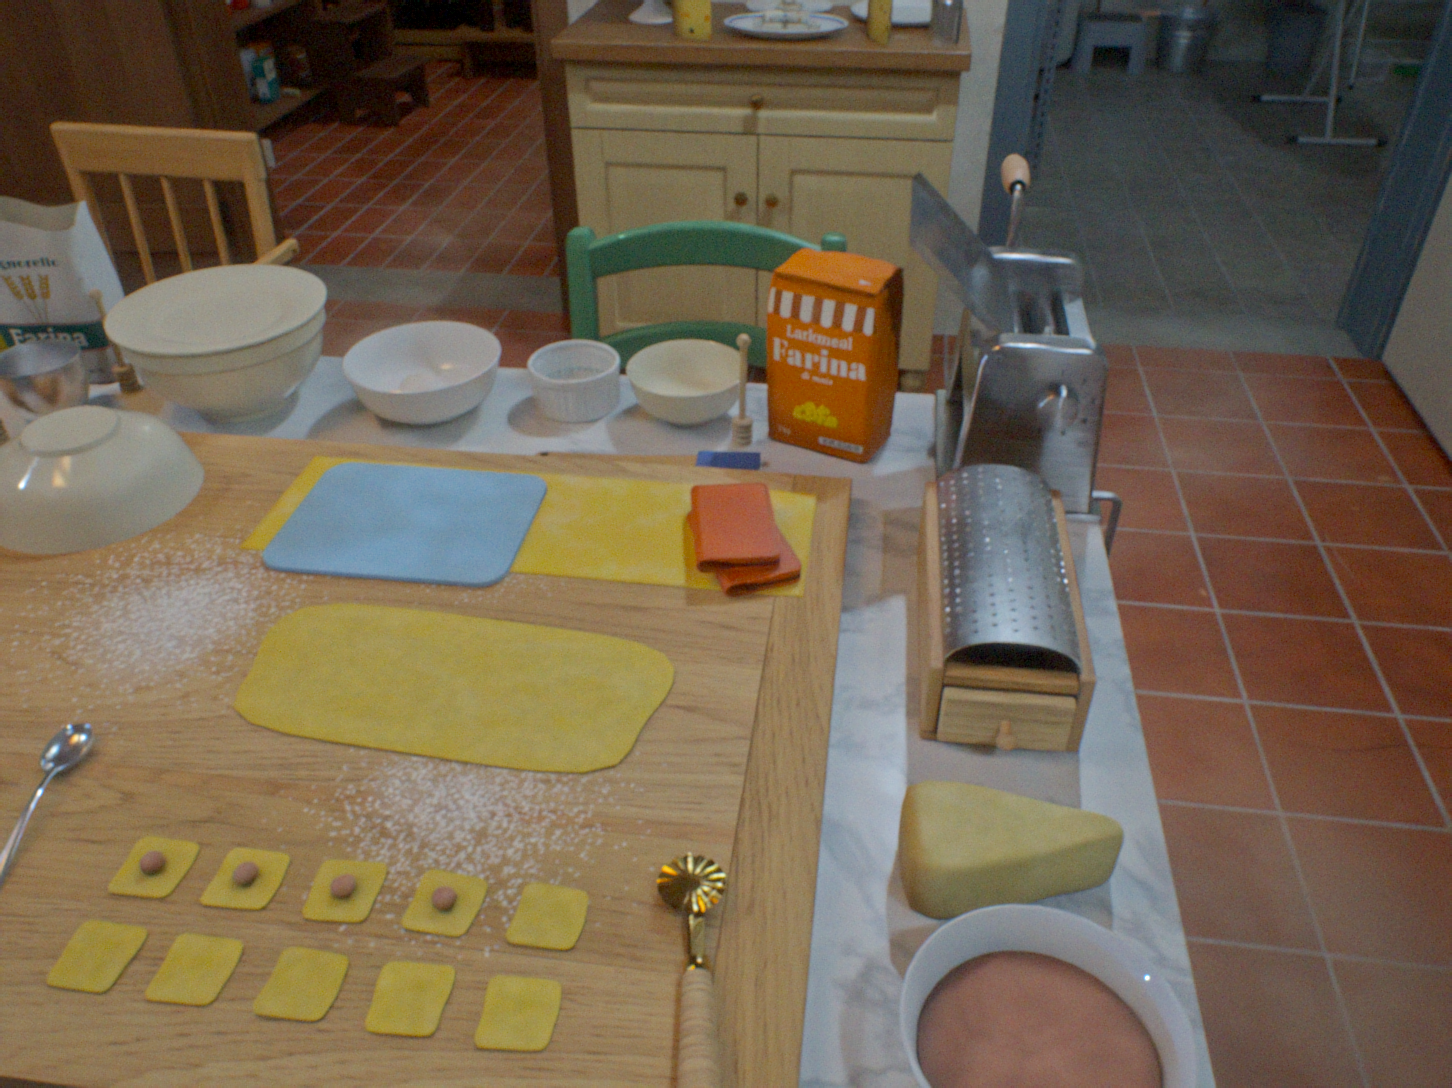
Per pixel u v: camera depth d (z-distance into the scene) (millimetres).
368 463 987
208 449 1018
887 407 1027
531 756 712
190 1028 568
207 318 1087
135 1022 571
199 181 3159
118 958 598
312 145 4640
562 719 738
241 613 831
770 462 1038
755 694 759
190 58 3036
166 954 602
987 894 632
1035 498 839
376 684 766
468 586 855
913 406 1120
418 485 959
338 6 5044
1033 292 1032
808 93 2466
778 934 609
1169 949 627
